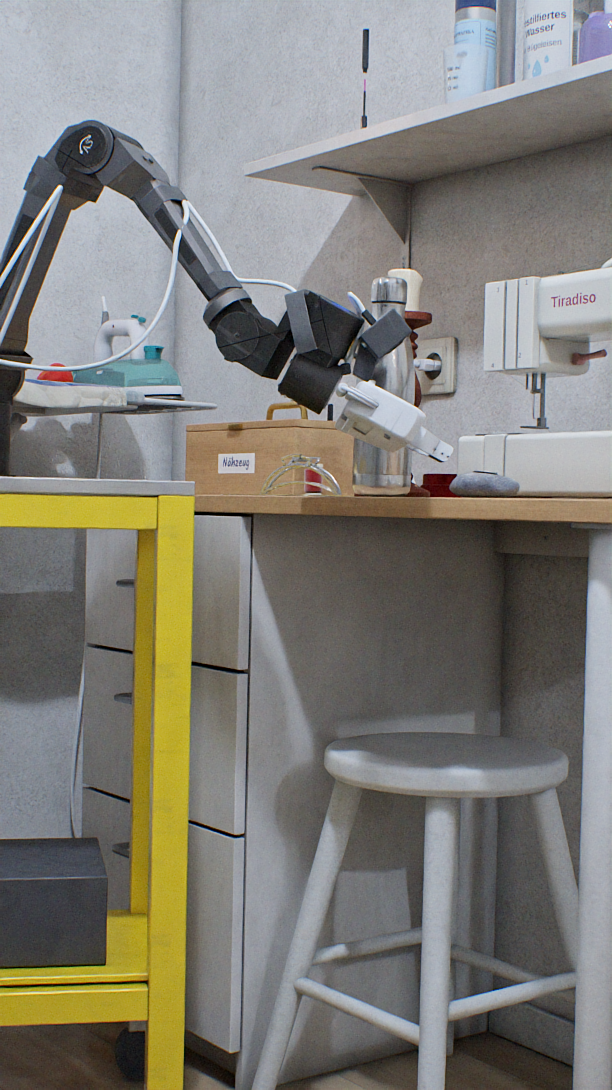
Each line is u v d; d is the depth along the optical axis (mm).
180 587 1621
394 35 2307
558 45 1887
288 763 1895
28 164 2633
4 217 2609
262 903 1878
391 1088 1899
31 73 2630
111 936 1785
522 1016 2059
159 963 1628
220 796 1877
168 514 1617
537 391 1733
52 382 2199
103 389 2238
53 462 2681
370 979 1987
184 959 1633
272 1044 1825
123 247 2752
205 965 1903
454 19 2197
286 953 1903
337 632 1935
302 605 1900
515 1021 2070
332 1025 1951
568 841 2009
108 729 2107
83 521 1602
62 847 1803
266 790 1876
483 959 1921
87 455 2722
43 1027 2092
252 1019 1874
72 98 2680
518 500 1454
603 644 1400
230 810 1859
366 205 2361
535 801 1778
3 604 2632
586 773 1412
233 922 1855
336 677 1937
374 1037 1995
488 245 2138
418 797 2027
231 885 1856
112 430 2751
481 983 2109
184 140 2797
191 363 2773
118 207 2743
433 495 1985
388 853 1999
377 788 1695
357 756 1741
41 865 1710
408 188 2273
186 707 1626
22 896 1650
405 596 2002
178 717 1625
